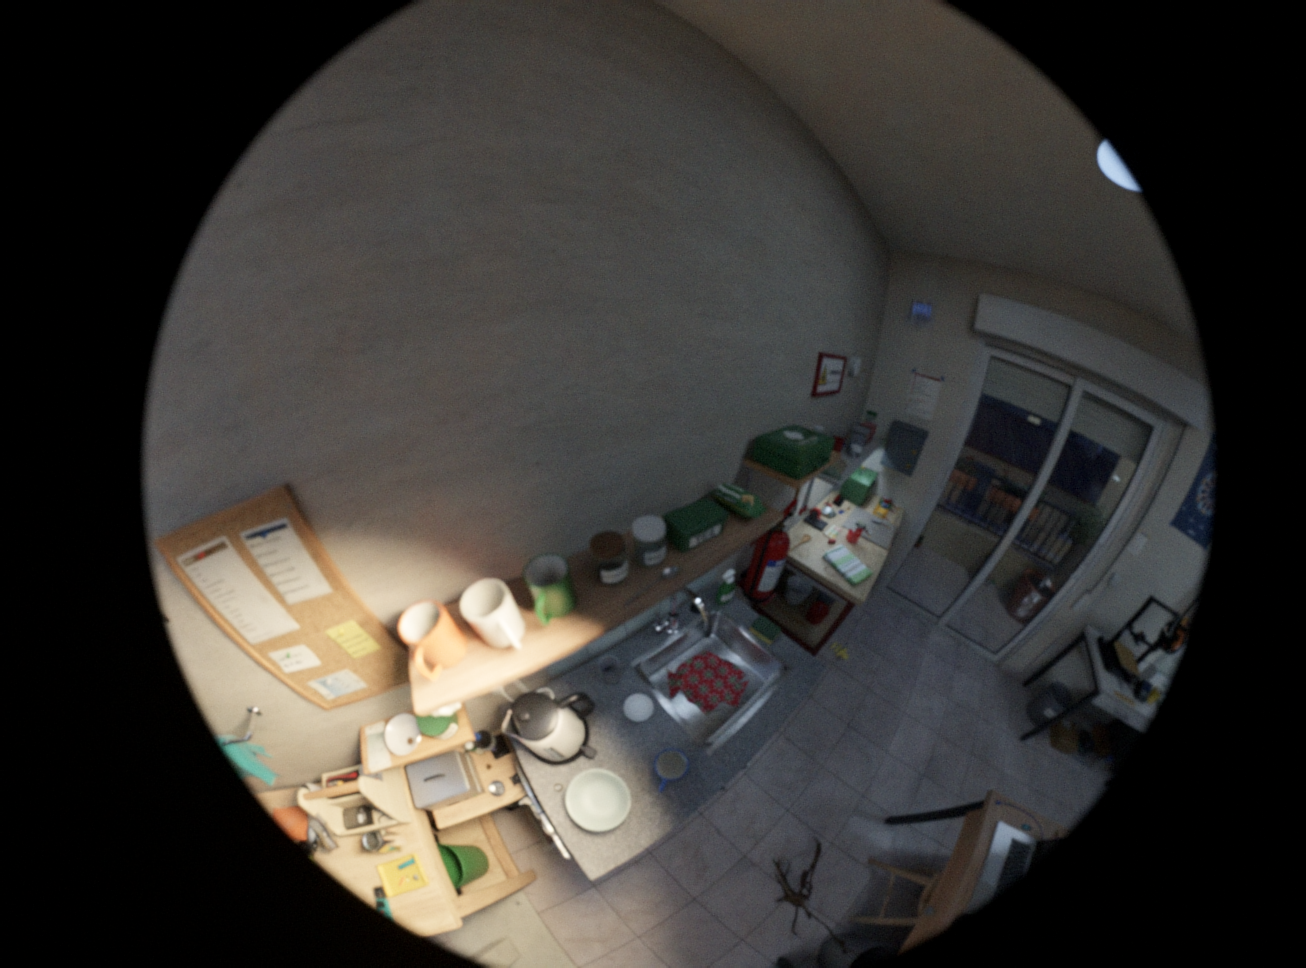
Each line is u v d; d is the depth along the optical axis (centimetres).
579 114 21.4
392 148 10.5
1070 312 50.5
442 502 34.9
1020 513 99.5
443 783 32.6
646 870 45.4
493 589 37.6
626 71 19.3
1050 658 70.2
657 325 48.7
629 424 53.9
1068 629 63.0
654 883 39.8
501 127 17.2
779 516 72.8
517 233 27.3
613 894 33.1
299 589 18.0
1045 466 83.5
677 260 45.0
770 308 67.4
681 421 62.7
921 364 135.0
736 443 80.6
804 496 145.7
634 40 15.2
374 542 28.1
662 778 40.2
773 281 64.0
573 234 32.2
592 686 65.8
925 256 107.4
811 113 39.0
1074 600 63.4
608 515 59.3
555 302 35.6
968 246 76.0
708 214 43.9
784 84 30.3
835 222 72.3
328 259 12.5
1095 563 53.8
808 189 57.3
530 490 45.1
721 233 47.9
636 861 49.1
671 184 36.5
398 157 11.7
